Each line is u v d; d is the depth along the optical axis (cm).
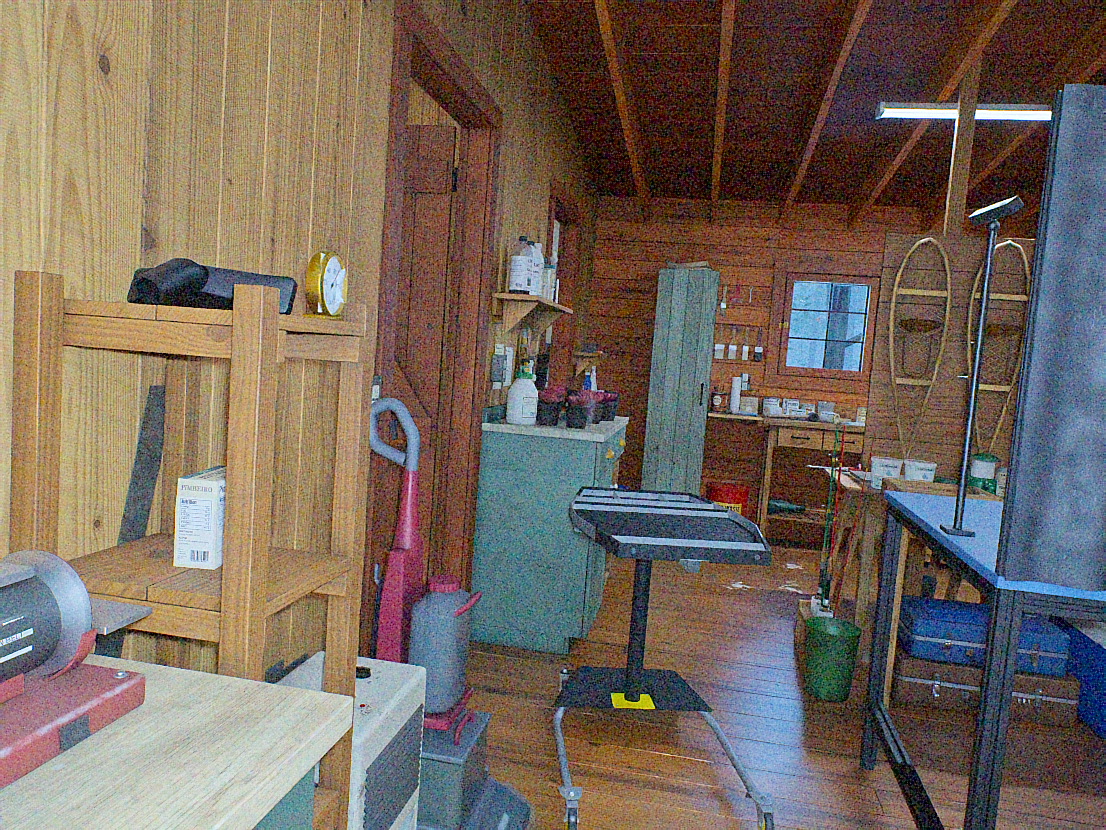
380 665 160.3
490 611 316.1
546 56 365.1
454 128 288.1
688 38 337.2
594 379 546.7
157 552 115.1
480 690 273.2
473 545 316.1
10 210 95.5
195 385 126.5
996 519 199.9
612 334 568.3
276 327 93.5
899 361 325.7
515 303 318.7
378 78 192.5
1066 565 136.0
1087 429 134.1
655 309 561.3
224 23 132.5
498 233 311.7
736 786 223.2
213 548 108.3
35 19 96.6
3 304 95.7
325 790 123.4
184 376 124.1
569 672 272.4
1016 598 140.7
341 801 124.6
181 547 108.4
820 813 212.6
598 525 218.9
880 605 234.5
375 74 190.7
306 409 171.9
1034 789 234.0
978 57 314.6
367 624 211.4
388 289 205.4
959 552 162.5
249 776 69.5
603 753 236.2
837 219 534.4
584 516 229.8
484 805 188.0
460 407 297.4
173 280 101.3
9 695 72.7
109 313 98.3
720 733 238.7
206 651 143.3
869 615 392.3
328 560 117.6
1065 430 135.3
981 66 337.3
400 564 177.3
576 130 449.2
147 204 118.4
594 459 304.0
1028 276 312.3
